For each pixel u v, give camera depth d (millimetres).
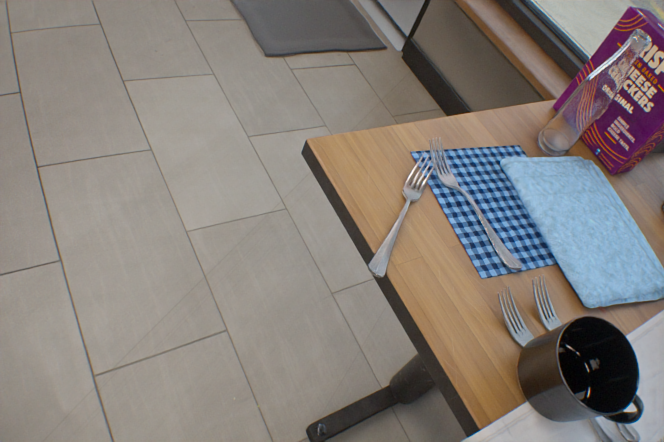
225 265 1368
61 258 1239
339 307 1402
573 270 644
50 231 1270
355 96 1995
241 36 1992
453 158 727
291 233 1500
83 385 1087
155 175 1472
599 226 712
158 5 1946
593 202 743
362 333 1375
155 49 1791
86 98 1561
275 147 1691
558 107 885
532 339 546
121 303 1220
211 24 1978
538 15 1753
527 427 507
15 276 1175
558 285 641
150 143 1536
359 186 635
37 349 1098
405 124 741
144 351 1171
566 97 869
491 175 730
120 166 1453
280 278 1396
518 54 1629
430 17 2085
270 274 1394
